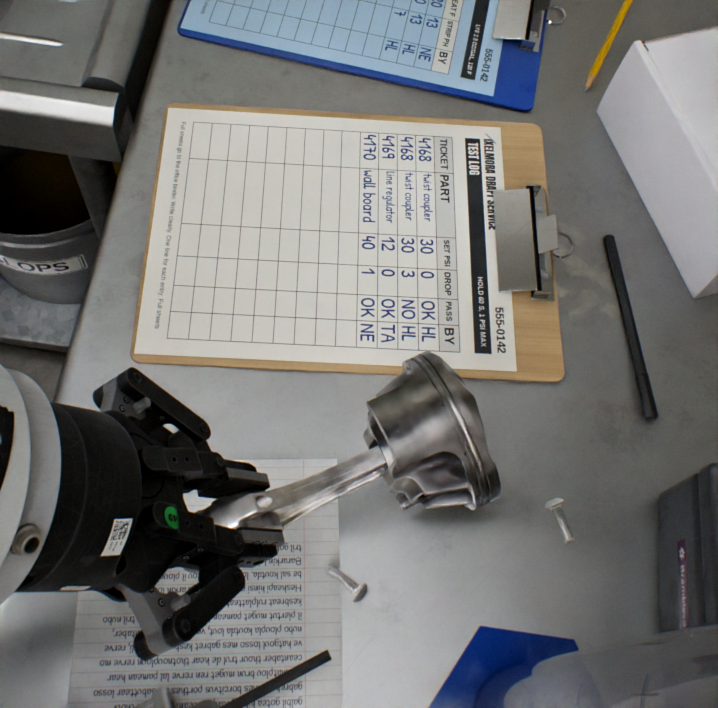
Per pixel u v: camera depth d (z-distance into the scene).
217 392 0.655
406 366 0.522
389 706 0.569
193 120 0.758
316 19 0.817
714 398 0.679
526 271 0.707
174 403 0.464
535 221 0.724
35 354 1.587
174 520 0.407
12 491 0.312
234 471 0.477
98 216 1.014
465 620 0.595
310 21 0.816
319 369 0.665
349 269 0.704
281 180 0.737
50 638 0.574
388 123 0.770
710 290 0.707
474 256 0.717
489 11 0.836
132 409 0.448
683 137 0.678
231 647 0.578
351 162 0.749
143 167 0.738
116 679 0.565
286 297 0.689
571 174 0.763
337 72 0.796
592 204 0.751
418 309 0.692
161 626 0.389
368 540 0.615
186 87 0.777
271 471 0.631
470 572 0.610
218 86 0.780
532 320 0.695
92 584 0.375
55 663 0.567
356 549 0.611
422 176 0.748
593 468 0.648
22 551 0.314
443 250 0.717
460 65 0.804
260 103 0.775
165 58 0.790
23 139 0.783
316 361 0.667
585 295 0.712
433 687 0.576
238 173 0.737
